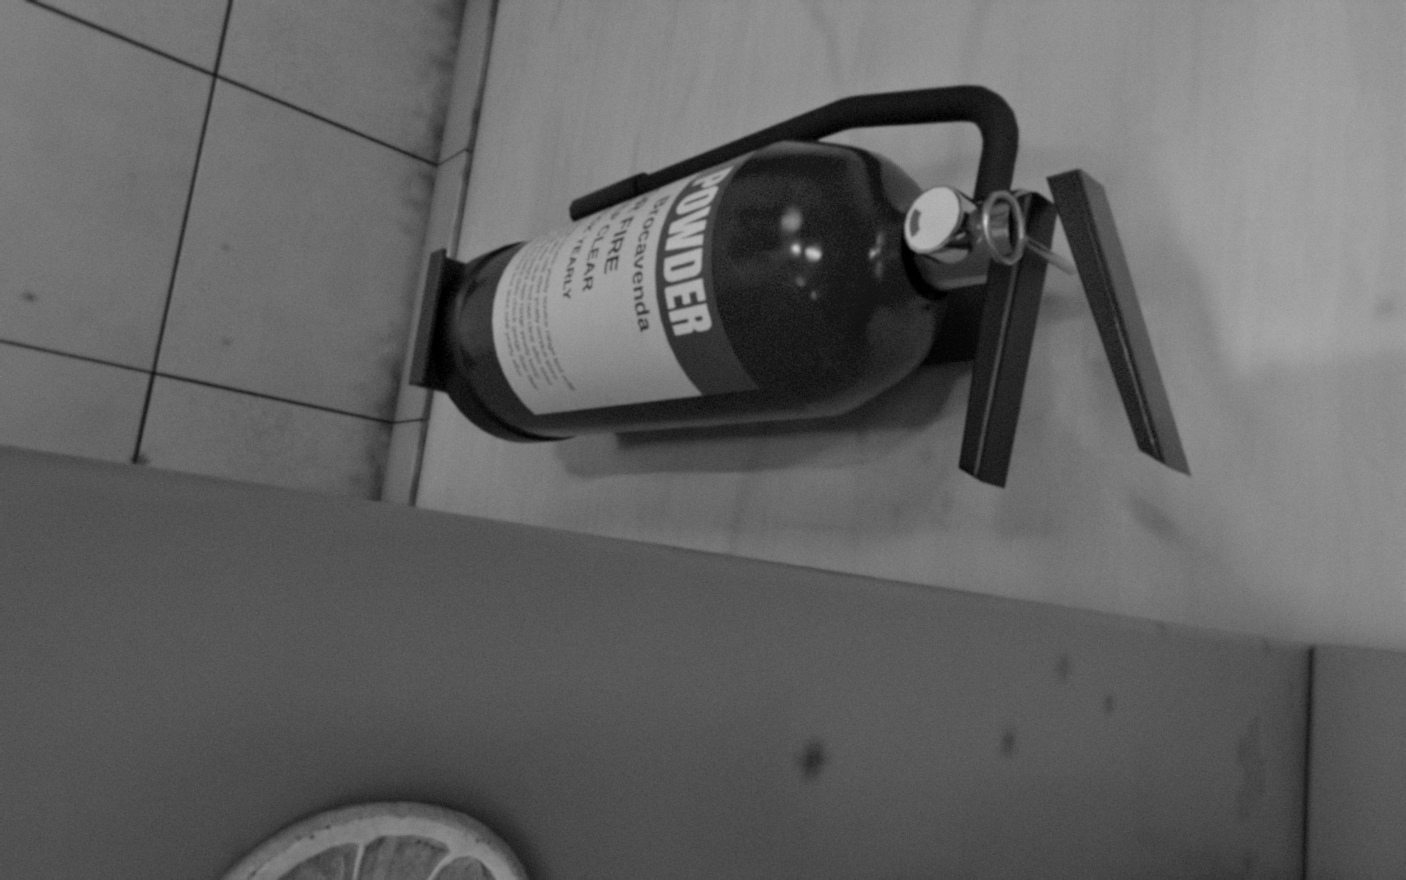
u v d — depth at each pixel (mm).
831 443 547
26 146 815
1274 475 368
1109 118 450
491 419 607
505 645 124
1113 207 440
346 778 110
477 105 1025
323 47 985
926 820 184
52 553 92
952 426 486
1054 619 218
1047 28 486
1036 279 362
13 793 89
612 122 807
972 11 526
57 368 826
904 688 180
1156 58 437
